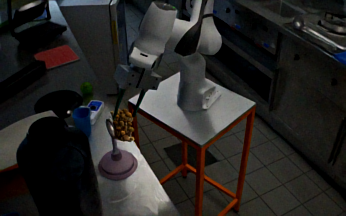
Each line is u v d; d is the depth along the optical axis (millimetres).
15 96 1527
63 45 1965
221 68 3213
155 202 1081
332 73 2007
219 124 1528
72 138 896
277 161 2490
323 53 2000
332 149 2109
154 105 1627
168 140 2651
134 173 1182
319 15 2484
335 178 2273
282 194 2230
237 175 2371
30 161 829
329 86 2054
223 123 1534
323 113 2157
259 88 2957
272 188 2275
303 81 2284
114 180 1150
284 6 2706
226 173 2385
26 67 1637
